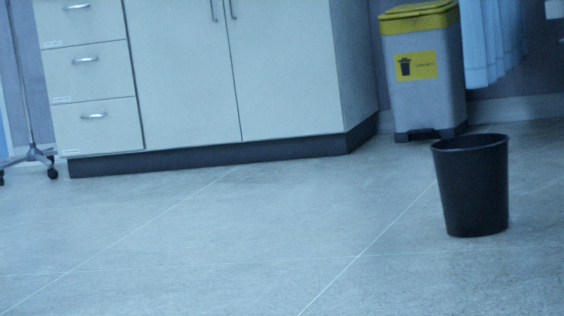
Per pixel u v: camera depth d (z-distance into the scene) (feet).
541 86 21.704
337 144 21.443
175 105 22.114
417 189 18.250
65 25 22.478
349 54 21.447
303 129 21.385
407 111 21.416
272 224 17.677
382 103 22.778
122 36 22.138
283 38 21.102
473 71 18.836
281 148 21.822
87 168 23.279
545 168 18.199
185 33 21.703
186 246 17.289
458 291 13.553
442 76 21.010
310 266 15.380
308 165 21.113
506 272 13.908
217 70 21.667
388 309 13.363
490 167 15.156
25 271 17.423
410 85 21.270
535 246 14.660
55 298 15.875
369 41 22.409
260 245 16.703
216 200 19.716
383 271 14.692
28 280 16.934
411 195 17.966
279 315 13.769
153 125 22.363
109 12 22.109
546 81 21.653
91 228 19.278
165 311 14.591
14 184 23.859
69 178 23.525
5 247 19.004
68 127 22.981
